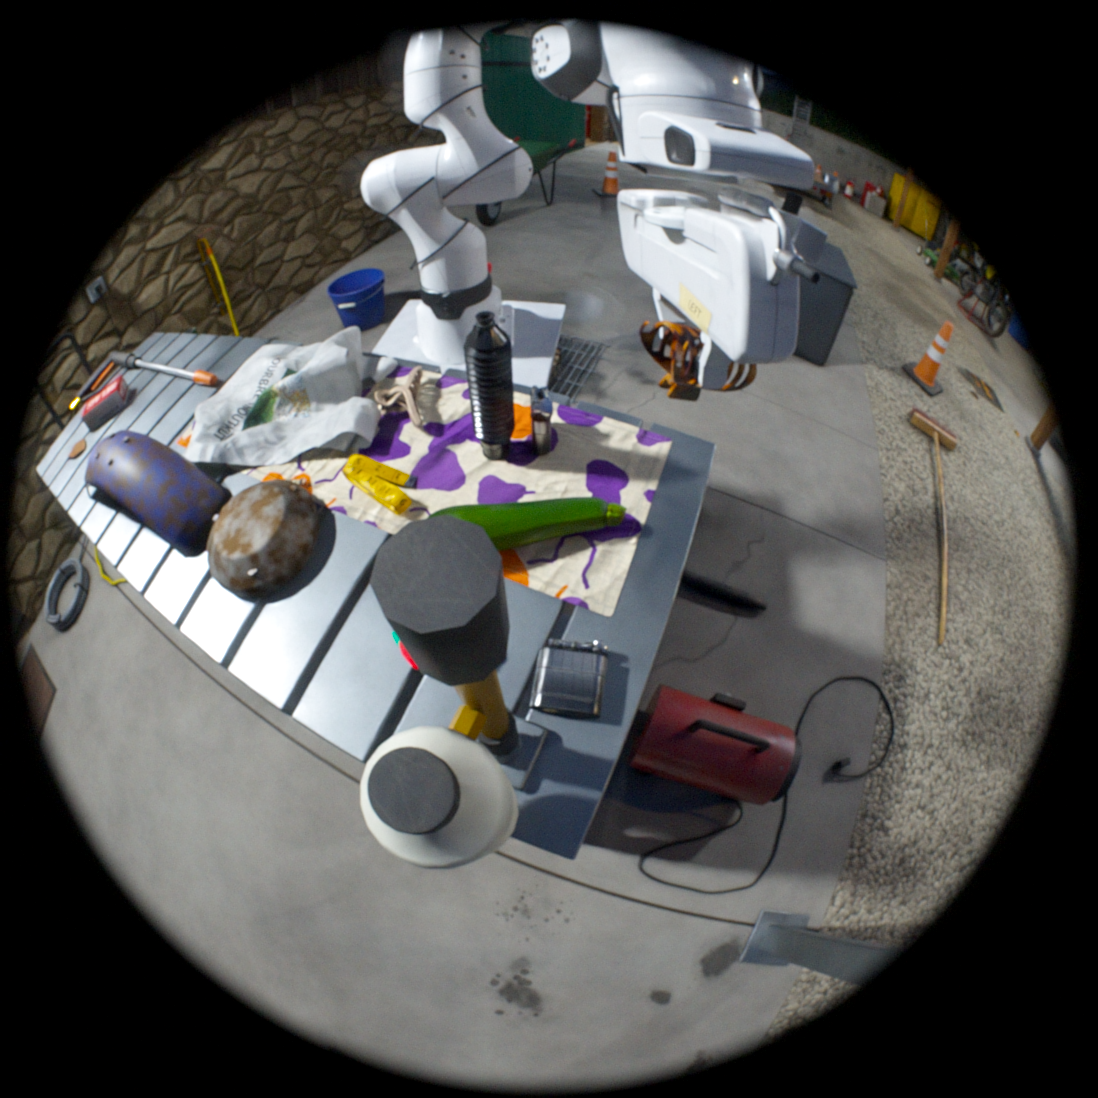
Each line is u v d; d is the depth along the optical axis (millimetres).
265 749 1091
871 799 998
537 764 390
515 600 472
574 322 2074
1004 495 1630
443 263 630
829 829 970
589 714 396
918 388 2024
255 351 731
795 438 1705
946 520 1519
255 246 1849
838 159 5025
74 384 1174
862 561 1409
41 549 1218
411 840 199
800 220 198
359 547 503
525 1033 709
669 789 1069
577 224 2857
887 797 992
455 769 216
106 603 1295
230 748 1081
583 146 4729
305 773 1068
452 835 201
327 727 401
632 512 526
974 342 2653
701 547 1434
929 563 1406
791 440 1697
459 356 774
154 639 1236
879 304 2606
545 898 929
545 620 461
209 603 463
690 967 804
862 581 1369
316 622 456
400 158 485
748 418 1750
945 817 914
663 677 1225
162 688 1151
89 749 987
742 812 973
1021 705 1059
